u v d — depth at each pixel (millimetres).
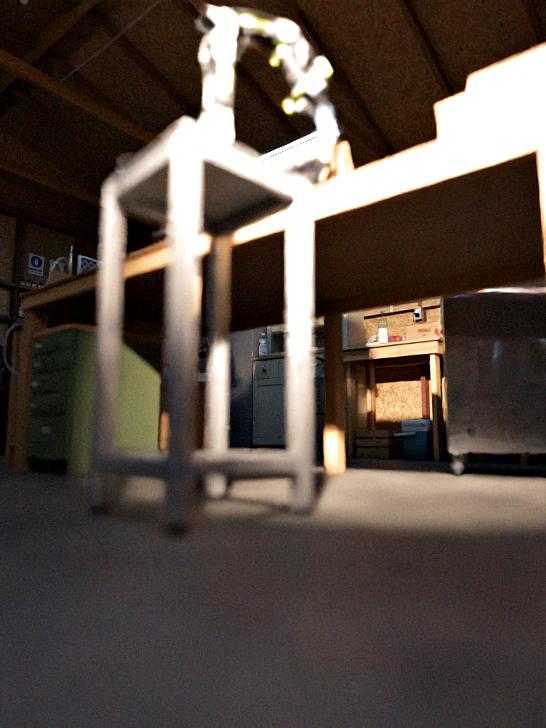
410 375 4443
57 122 4595
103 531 978
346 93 3739
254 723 331
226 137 1310
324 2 3252
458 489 1765
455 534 964
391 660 424
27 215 4919
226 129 1313
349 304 2579
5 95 4491
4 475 2268
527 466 3099
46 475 2278
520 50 3309
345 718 337
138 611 538
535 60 1586
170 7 3468
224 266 1497
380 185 1333
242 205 1387
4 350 4491
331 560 760
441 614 533
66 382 2282
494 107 1595
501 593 605
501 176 1355
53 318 2756
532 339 2264
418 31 3224
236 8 3392
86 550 818
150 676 394
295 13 3261
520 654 437
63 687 376
